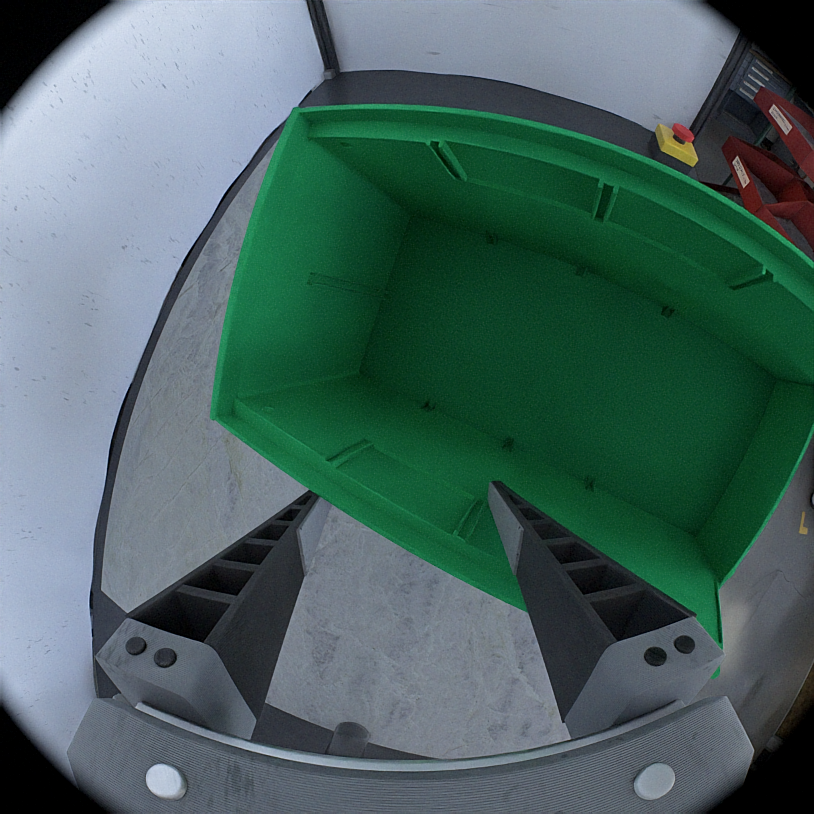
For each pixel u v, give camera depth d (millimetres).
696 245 77
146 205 294
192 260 393
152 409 352
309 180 124
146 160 256
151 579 310
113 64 130
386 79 458
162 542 318
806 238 492
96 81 127
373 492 123
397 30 369
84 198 205
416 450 162
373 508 124
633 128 401
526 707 257
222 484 327
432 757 250
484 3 278
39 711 135
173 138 277
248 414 144
